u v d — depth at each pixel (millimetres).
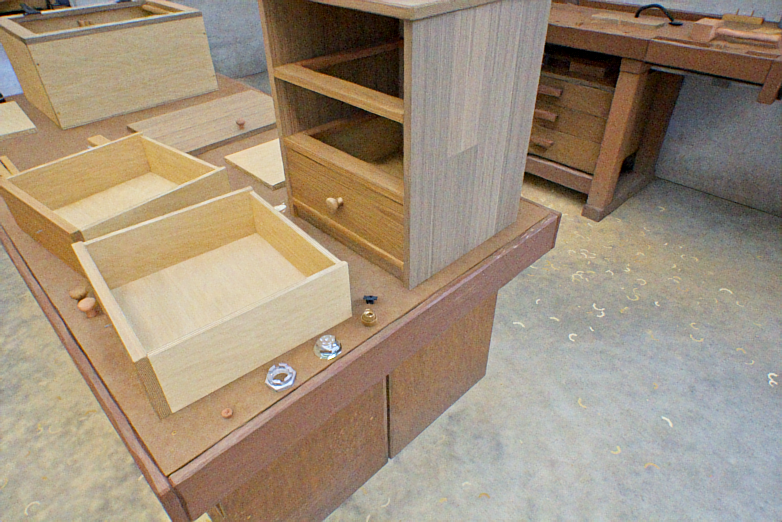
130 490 1446
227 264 1085
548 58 2604
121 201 1312
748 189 2636
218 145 1611
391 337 940
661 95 2588
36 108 1932
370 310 950
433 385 1401
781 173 2501
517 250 1172
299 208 1242
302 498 1158
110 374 859
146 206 1079
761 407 1646
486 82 912
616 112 2272
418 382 1327
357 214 1053
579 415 1630
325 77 985
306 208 1195
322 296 889
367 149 1320
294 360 879
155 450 741
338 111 1216
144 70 1851
